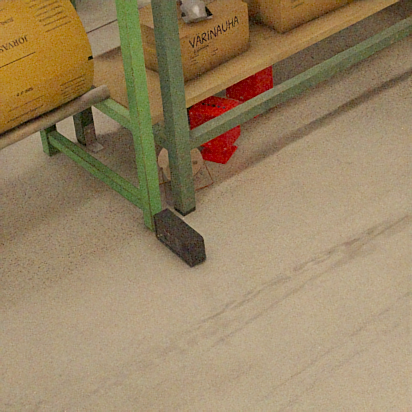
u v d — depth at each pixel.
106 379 2.436
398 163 2.956
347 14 3.126
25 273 2.727
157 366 2.454
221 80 2.910
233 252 2.729
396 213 2.798
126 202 2.914
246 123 3.153
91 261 2.743
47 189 2.983
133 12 2.480
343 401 2.337
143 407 2.365
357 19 3.132
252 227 2.797
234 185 2.936
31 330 2.571
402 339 2.462
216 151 3.033
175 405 2.363
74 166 3.055
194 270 2.689
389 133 3.064
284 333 2.503
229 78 2.915
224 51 2.955
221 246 2.750
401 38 3.104
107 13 3.708
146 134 2.656
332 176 2.934
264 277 2.651
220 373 2.424
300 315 2.544
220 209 2.862
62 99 2.620
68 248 2.788
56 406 2.386
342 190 2.885
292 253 2.710
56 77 2.552
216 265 2.697
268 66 2.987
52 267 2.736
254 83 3.102
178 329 2.538
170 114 2.685
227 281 2.650
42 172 3.044
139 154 2.690
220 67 2.960
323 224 2.786
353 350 2.447
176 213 2.863
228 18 2.918
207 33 2.885
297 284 2.624
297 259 2.692
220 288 2.633
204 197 2.906
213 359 2.458
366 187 2.888
